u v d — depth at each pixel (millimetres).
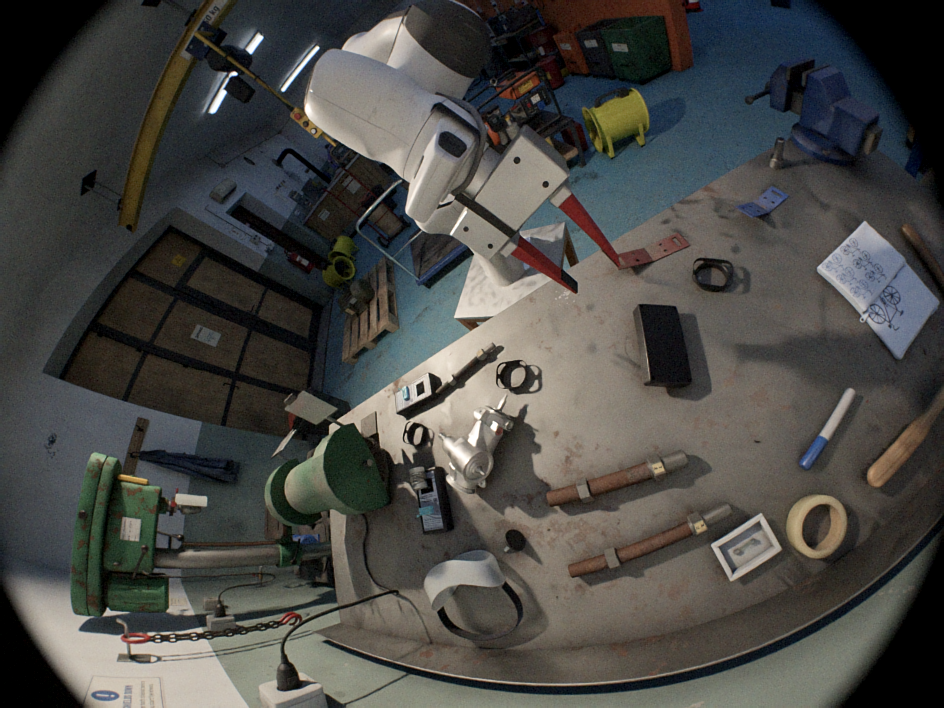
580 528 332
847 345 170
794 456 194
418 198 179
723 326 299
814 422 187
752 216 273
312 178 5095
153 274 1888
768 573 165
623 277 422
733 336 286
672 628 206
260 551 716
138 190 1037
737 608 170
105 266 1220
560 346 456
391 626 438
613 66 1691
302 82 3894
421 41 151
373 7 2929
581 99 2057
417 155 184
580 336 439
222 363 2337
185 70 633
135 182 983
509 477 427
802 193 231
